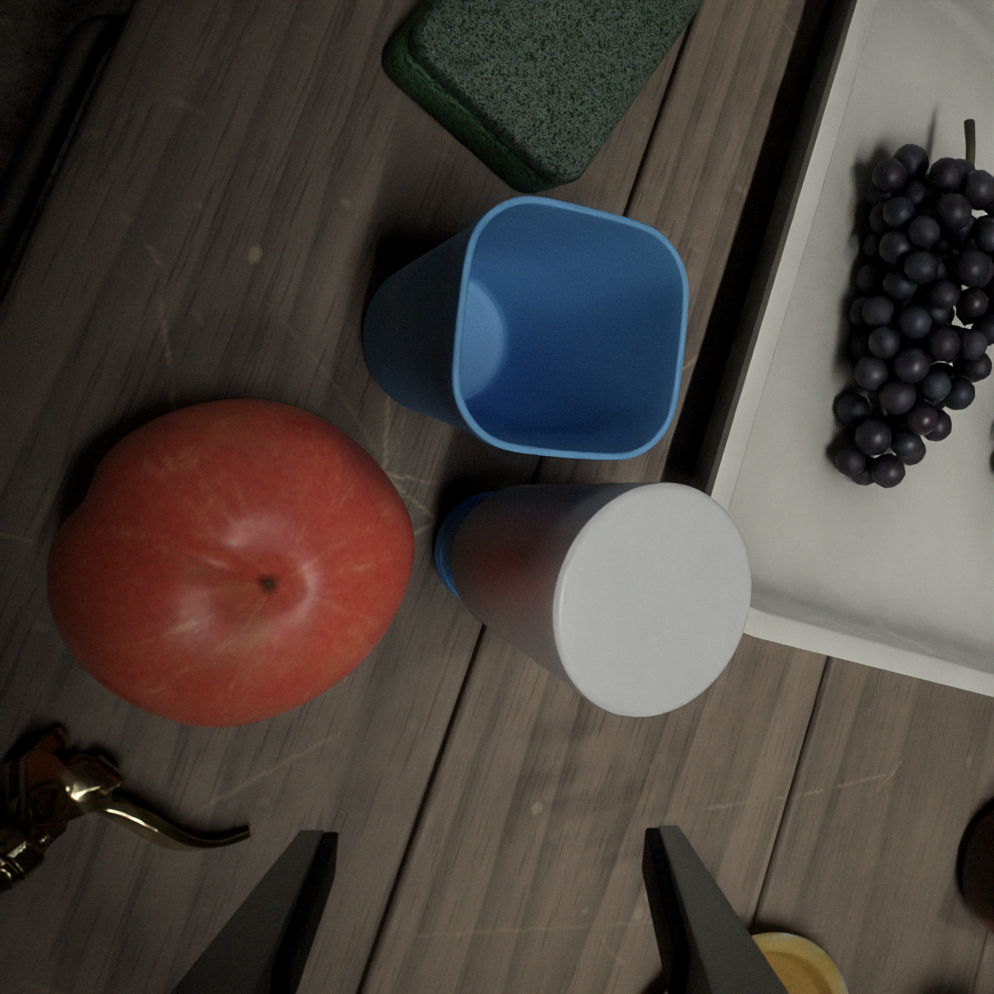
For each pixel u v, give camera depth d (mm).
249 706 255
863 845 481
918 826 503
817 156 392
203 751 309
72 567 242
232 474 246
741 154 419
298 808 326
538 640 268
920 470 486
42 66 923
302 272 319
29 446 279
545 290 332
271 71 311
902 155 436
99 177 286
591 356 318
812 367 442
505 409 334
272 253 314
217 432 252
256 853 319
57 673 285
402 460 341
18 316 276
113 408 290
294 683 258
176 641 239
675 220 401
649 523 272
